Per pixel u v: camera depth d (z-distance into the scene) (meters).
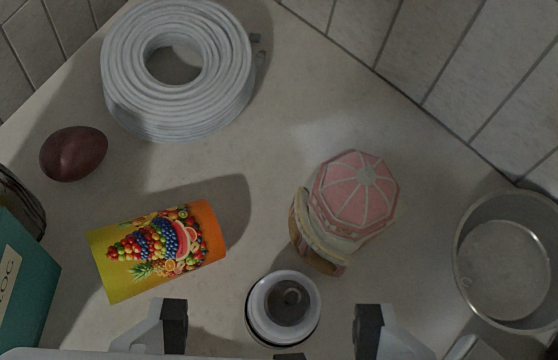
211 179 0.744
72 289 0.749
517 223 0.650
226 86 0.706
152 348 0.268
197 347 0.704
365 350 0.250
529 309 0.629
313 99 0.739
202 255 0.673
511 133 0.607
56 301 0.750
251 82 0.725
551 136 0.558
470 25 0.544
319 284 0.691
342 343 0.671
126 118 0.747
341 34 0.726
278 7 0.775
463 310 0.649
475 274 0.651
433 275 0.665
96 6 0.980
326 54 0.748
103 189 0.769
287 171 0.727
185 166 0.754
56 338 0.740
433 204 0.681
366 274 0.682
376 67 0.720
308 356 0.676
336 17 0.707
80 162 0.730
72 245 0.761
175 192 0.750
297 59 0.755
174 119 0.714
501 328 0.591
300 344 0.681
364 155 0.596
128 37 0.747
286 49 0.760
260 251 0.713
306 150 0.728
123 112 0.738
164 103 0.716
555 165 0.582
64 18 0.943
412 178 0.693
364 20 0.670
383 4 0.623
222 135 0.753
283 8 0.774
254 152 0.740
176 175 0.754
